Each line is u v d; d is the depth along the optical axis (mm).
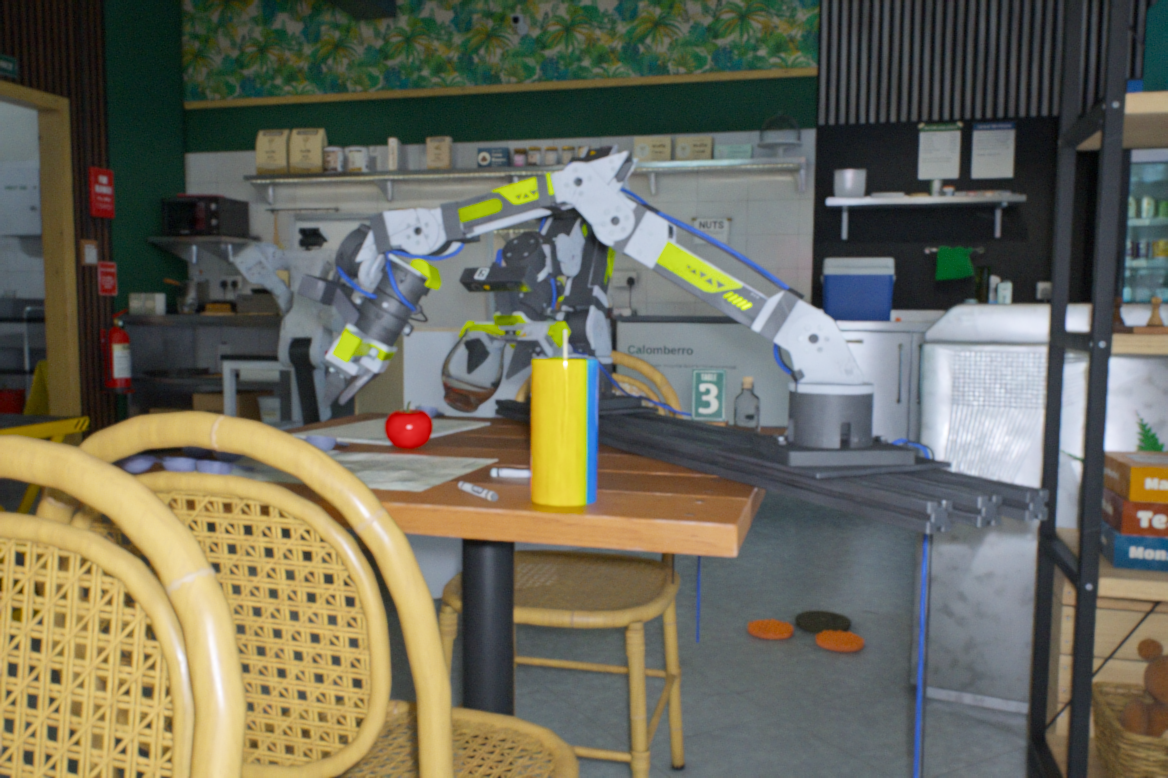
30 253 7152
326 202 6498
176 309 6408
